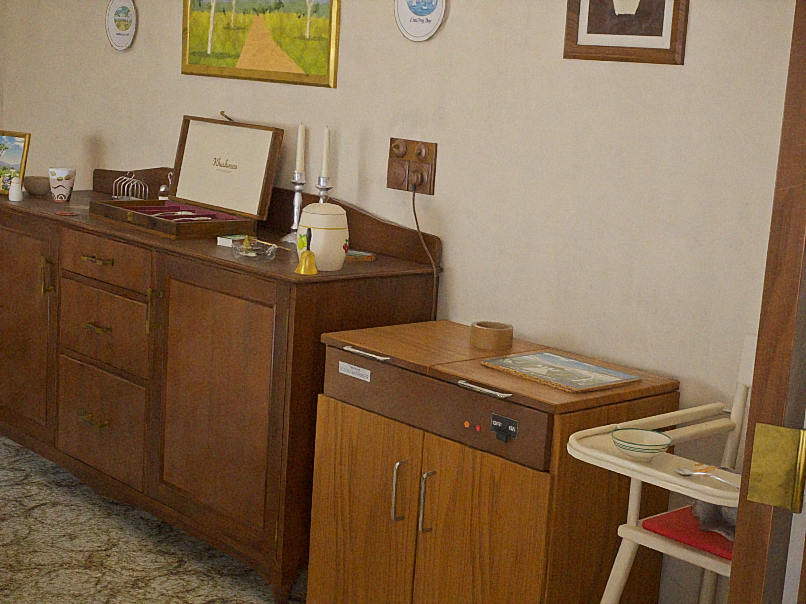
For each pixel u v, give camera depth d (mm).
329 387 3156
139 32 4568
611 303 3158
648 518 2656
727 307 2924
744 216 2876
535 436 2687
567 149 3222
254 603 3559
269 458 3339
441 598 2925
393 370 2986
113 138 4741
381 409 3026
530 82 3293
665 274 3038
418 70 3580
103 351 3894
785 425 1415
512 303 3390
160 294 3644
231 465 3472
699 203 2957
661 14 2985
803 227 1370
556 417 2667
